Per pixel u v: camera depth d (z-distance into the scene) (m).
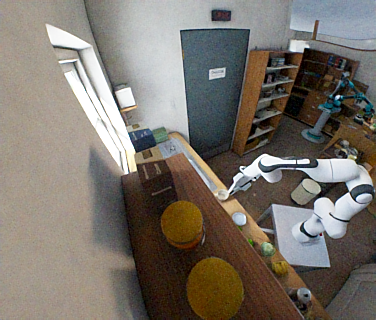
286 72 1.868
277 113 2.195
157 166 0.206
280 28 1.464
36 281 0.054
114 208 0.240
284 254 0.798
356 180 0.424
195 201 0.293
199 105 1.778
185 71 1.411
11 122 0.079
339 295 0.865
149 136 0.242
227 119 2.182
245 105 1.990
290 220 0.955
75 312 0.067
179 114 1.731
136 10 0.889
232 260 0.204
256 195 1.954
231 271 0.126
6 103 0.073
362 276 0.839
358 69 1.795
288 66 1.608
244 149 2.430
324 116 2.389
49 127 0.133
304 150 2.536
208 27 1.194
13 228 0.057
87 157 0.210
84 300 0.083
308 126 3.162
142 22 0.969
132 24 0.950
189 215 0.178
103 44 0.958
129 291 0.155
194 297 0.113
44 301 0.051
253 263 0.197
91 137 0.260
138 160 0.221
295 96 3.183
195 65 1.411
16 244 0.054
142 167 0.207
